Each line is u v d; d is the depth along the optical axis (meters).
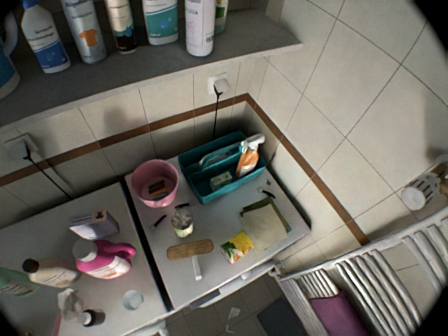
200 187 0.963
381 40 0.443
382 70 0.469
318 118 0.705
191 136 1.075
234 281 0.940
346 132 0.628
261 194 0.968
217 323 1.394
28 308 0.664
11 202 0.825
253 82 0.951
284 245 0.857
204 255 0.819
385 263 0.550
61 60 0.442
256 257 0.827
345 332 0.781
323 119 0.688
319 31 0.577
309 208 0.920
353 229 0.731
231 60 0.520
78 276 0.728
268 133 0.992
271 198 0.961
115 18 0.432
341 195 0.733
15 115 0.384
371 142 0.565
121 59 0.488
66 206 0.878
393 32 0.411
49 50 0.413
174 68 0.480
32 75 0.448
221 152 0.855
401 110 0.464
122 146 0.908
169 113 0.890
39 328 0.636
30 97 0.411
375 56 0.471
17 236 0.793
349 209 0.720
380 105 0.506
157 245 0.827
